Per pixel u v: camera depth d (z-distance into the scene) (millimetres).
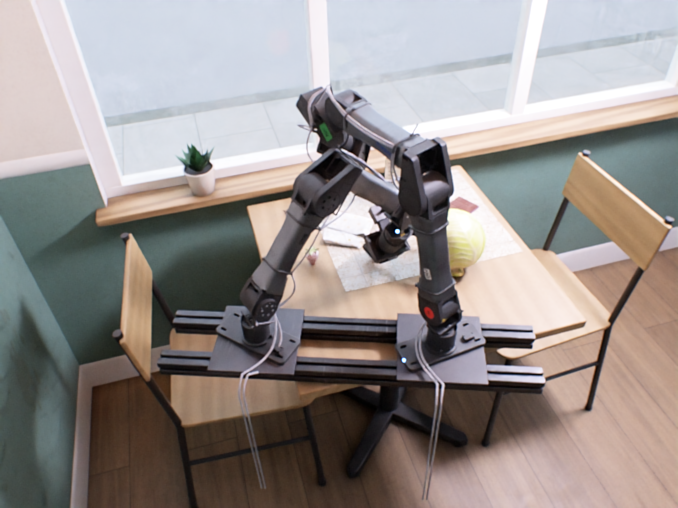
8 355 1477
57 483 1626
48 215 1667
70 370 1961
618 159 2168
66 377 1903
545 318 1367
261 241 1614
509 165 2036
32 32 1355
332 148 1158
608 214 1667
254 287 1208
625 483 1813
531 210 2215
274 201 1753
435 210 1059
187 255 1898
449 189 1048
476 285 1456
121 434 2004
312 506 1792
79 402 1972
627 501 1771
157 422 2035
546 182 2141
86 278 1845
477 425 1983
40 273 1785
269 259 1180
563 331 1359
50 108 1477
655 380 2095
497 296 1425
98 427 2028
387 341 1321
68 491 1699
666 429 1948
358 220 1633
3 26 1331
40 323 1764
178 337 1733
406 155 989
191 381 1611
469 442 1937
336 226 1631
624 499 1776
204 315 1356
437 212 1051
